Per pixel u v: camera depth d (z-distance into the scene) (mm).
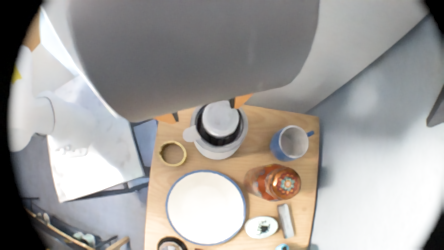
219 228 470
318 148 558
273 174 319
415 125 233
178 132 528
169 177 496
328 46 335
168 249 409
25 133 217
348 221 370
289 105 650
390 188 271
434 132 186
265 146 543
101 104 570
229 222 474
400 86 276
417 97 230
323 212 491
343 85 492
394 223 232
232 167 520
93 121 542
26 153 1190
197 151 521
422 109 217
